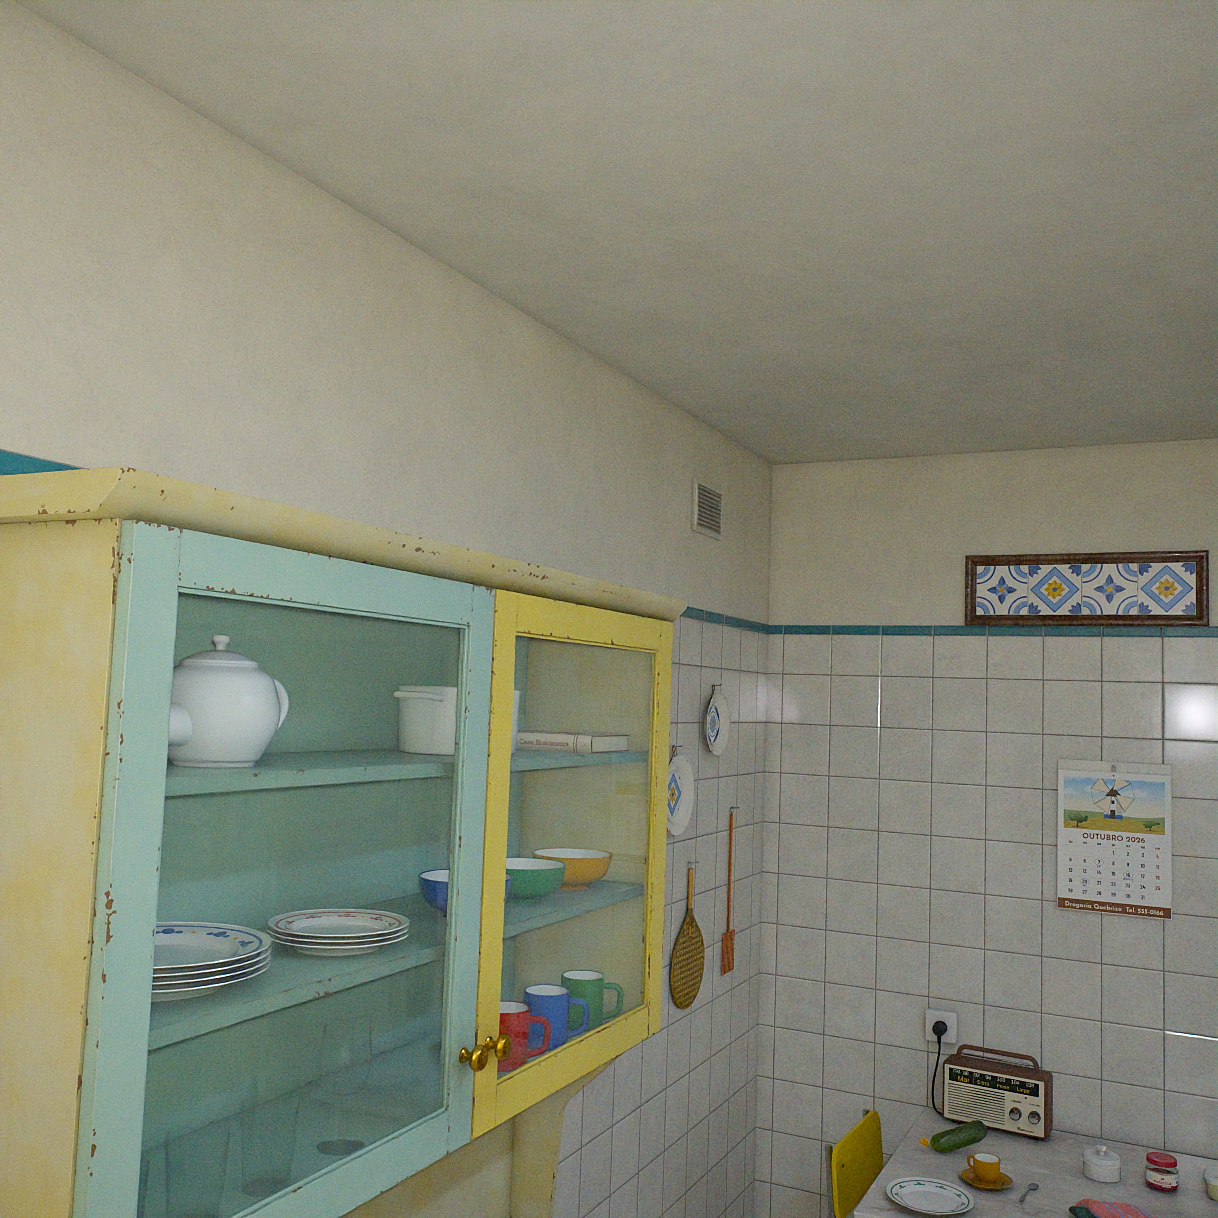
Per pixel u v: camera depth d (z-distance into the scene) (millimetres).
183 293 1514
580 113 1502
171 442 1495
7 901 1084
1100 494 3214
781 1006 3478
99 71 1399
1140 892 3069
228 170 1586
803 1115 3420
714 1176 3176
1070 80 1383
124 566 1061
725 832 3263
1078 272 1978
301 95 1482
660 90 1439
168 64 1419
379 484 1878
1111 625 3158
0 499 1094
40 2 1299
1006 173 1626
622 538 2681
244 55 1393
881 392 2769
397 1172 1405
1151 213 1738
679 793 2957
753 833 3472
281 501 1675
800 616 3561
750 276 2051
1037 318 2215
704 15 1279
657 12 1276
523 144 1592
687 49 1346
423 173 1692
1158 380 2590
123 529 1066
